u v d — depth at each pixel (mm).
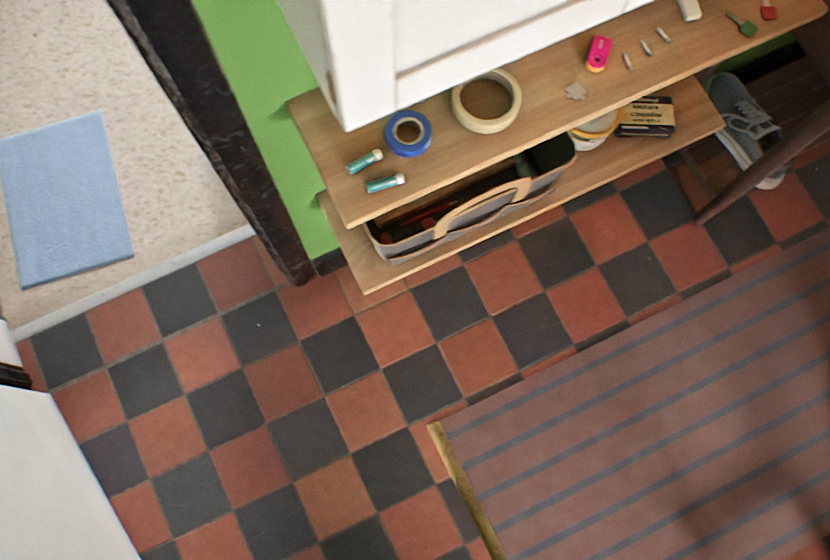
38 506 1375
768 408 1750
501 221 1353
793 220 1877
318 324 1811
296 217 1437
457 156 988
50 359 1789
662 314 1810
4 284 1838
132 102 1967
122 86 1979
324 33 561
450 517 1694
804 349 1787
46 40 2017
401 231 1311
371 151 990
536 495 1702
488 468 1718
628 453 1725
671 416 1747
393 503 1702
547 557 1666
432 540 1681
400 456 1729
